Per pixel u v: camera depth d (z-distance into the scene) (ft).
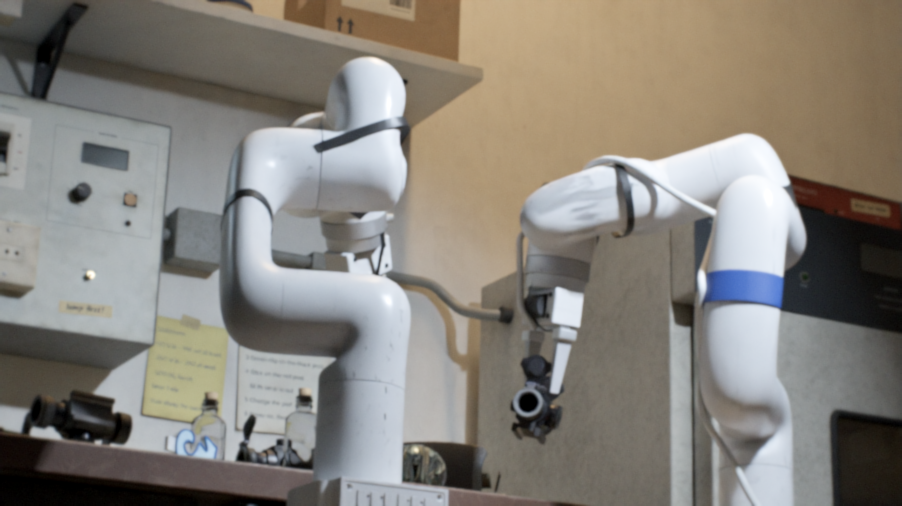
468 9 10.060
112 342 8.039
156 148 8.328
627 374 8.069
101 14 8.413
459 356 9.461
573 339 6.870
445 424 9.319
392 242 9.447
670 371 7.778
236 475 6.238
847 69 11.311
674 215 6.850
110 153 8.215
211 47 8.734
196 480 6.165
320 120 6.415
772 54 11.046
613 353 8.201
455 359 9.445
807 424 7.814
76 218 8.057
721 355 6.236
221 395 8.764
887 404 8.057
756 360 6.203
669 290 7.889
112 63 8.957
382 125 5.959
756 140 6.814
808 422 7.820
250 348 5.486
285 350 5.473
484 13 10.104
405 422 9.213
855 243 8.212
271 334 5.421
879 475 9.192
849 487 9.379
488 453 9.076
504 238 9.783
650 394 7.880
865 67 11.389
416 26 8.979
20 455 5.903
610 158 6.780
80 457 5.995
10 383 8.304
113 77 8.940
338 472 5.295
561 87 10.225
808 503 7.707
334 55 8.780
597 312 8.383
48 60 8.779
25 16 8.460
